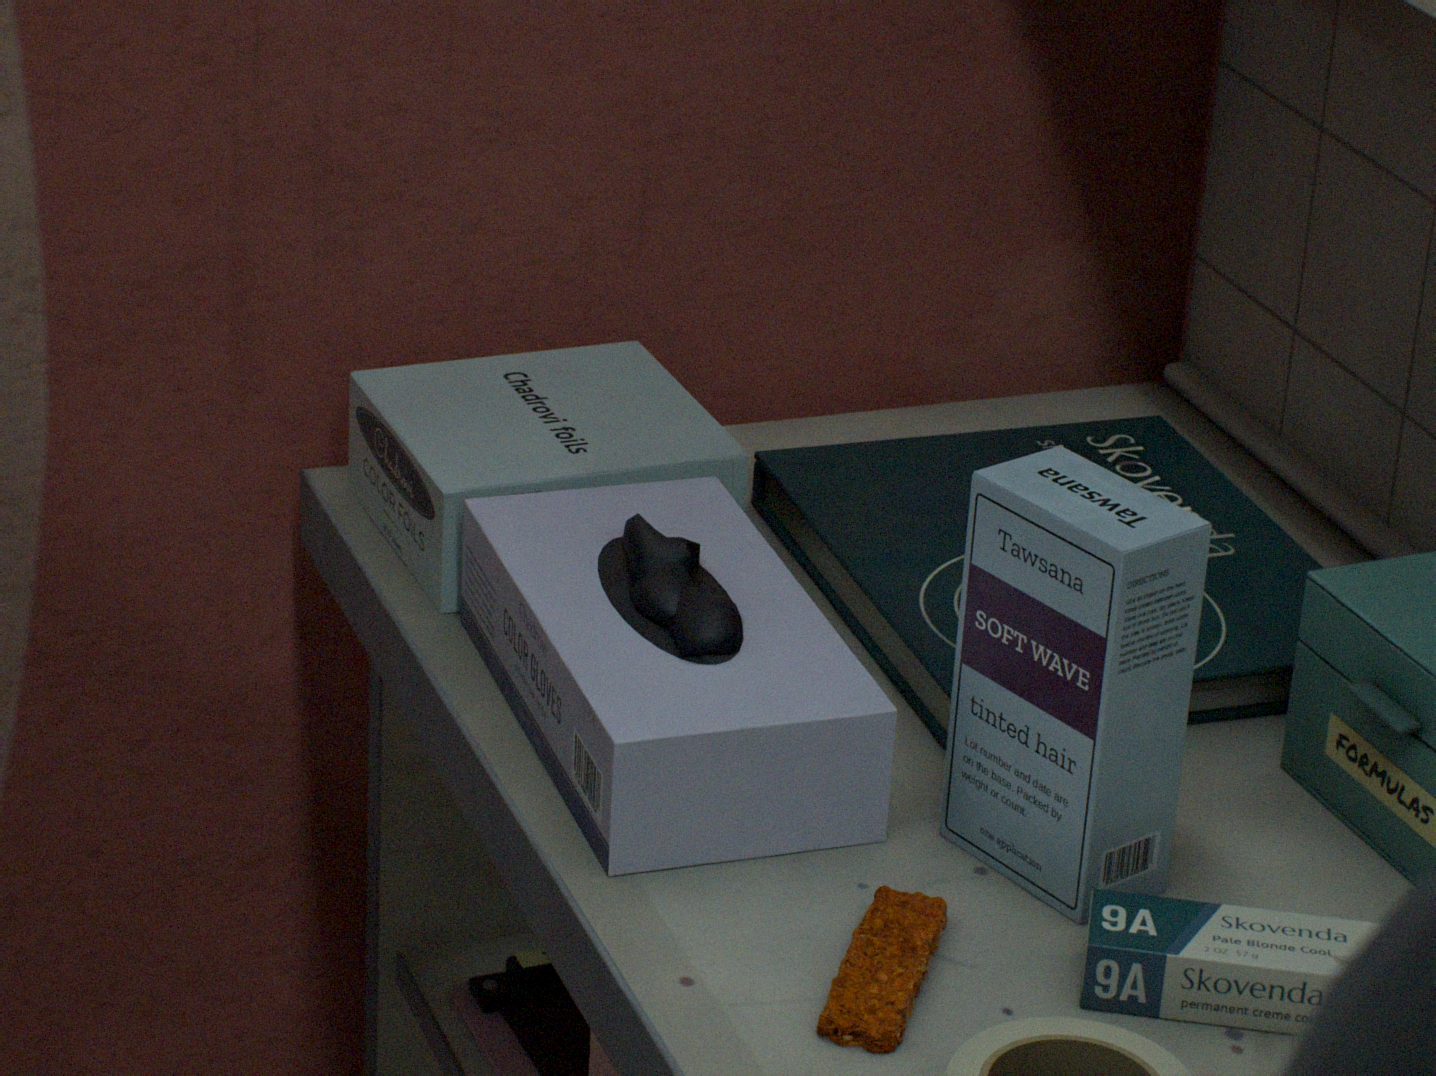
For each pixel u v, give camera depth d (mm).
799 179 1792
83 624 1754
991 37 1796
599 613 1476
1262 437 1808
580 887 1395
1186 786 1495
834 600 1630
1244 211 1818
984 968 1357
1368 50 1687
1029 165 1837
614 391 1690
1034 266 1864
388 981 1864
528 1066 1762
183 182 1674
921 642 1541
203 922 1853
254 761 1822
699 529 1556
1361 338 1722
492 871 1858
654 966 1346
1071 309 1884
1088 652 1347
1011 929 1384
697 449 1634
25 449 1703
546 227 1752
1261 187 1799
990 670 1396
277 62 1665
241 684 1800
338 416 1755
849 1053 1299
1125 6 1817
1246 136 1808
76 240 1667
